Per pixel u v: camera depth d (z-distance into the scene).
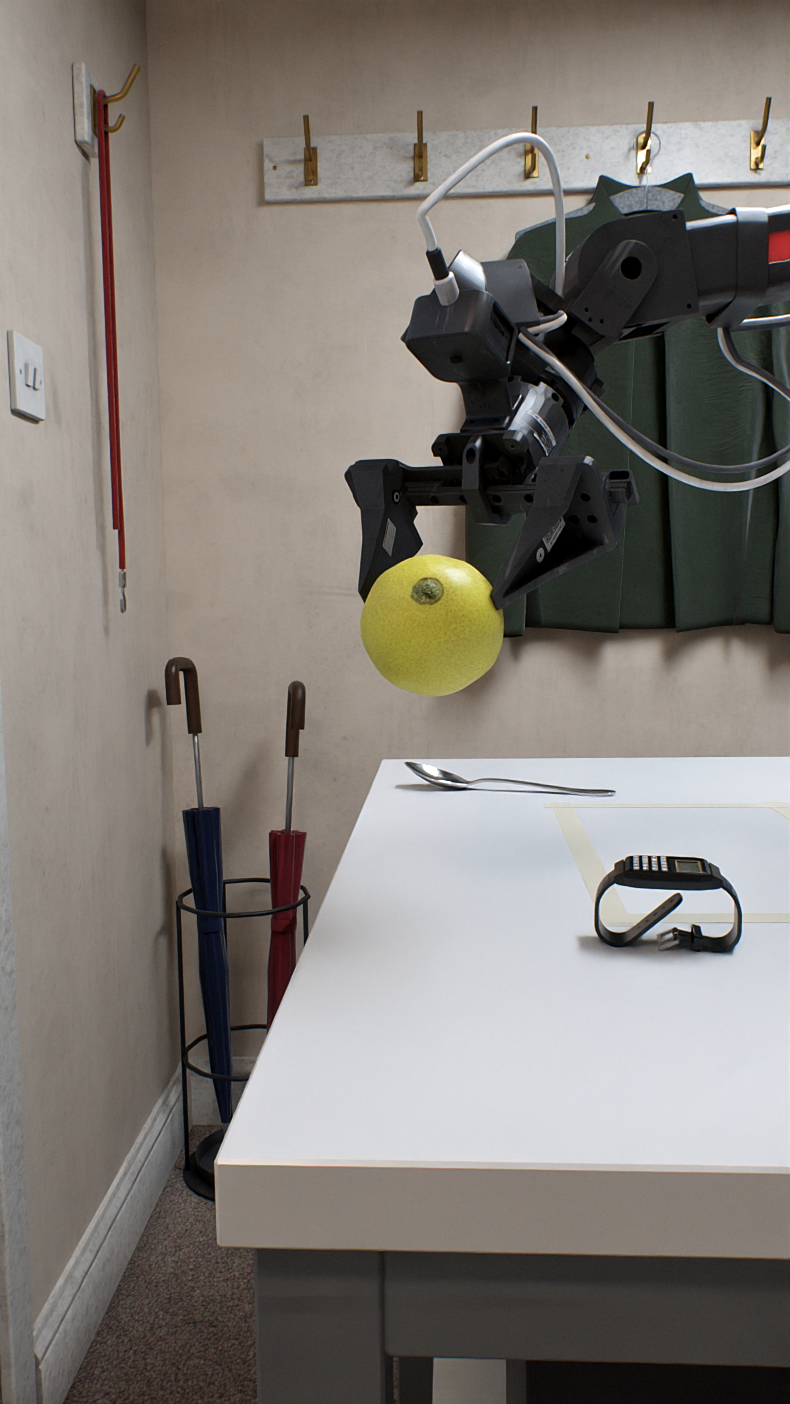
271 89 1.802
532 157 1.736
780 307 1.723
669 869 0.548
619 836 0.809
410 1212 0.354
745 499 1.755
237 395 1.853
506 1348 0.367
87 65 1.495
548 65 1.776
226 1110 1.798
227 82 1.804
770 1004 0.480
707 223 0.643
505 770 1.113
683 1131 0.370
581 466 0.551
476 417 0.613
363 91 1.795
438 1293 0.366
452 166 1.782
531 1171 0.350
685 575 1.797
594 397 0.634
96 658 1.505
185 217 1.829
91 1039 1.466
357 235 1.817
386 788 1.022
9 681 1.202
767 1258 0.349
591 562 1.803
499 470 0.601
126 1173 1.588
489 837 0.813
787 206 0.651
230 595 1.886
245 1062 1.958
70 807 1.394
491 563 1.747
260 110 1.806
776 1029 0.453
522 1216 0.352
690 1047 0.437
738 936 0.546
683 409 1.772
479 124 1.790
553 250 1.749
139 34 1.760
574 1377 0.654
